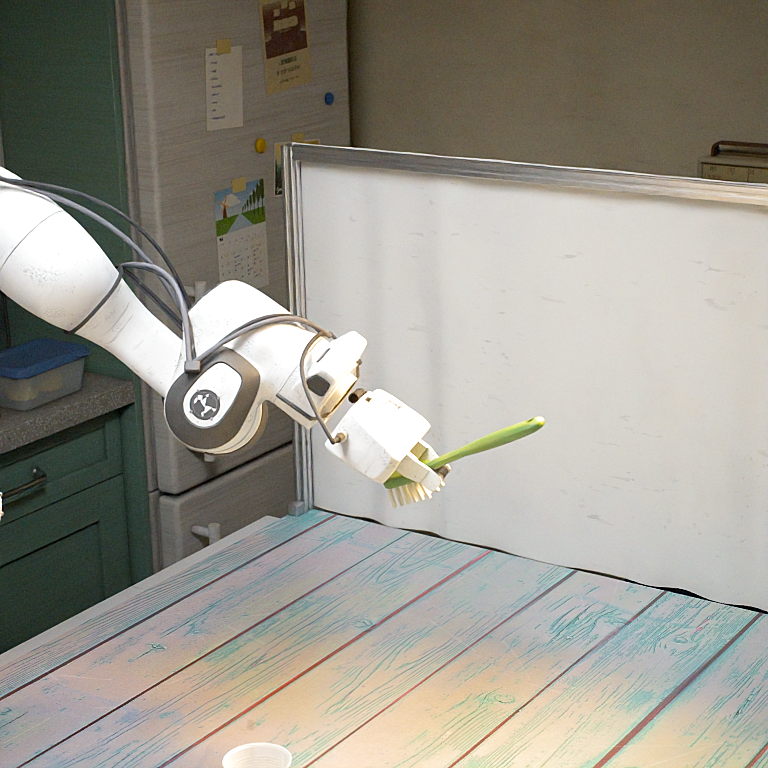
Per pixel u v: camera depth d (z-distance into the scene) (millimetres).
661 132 3364
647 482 2286
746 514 2220
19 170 3163
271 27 3220
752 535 2225
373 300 2466
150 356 1909
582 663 2107
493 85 3550
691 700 2009
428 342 2435
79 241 1816
